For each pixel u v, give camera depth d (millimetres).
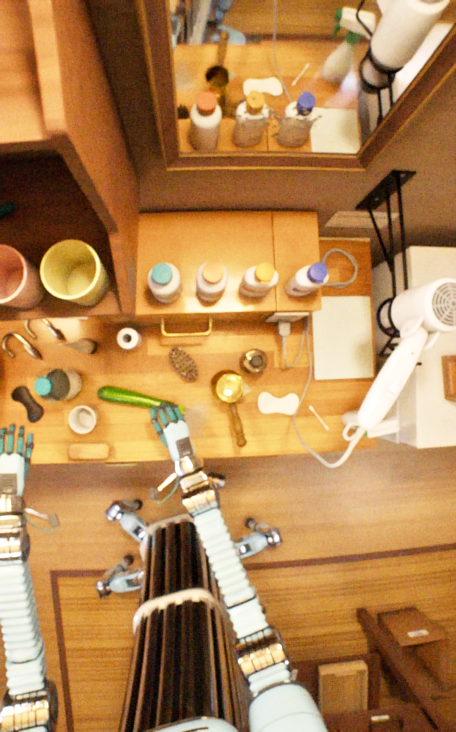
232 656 953
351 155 557
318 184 678
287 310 796
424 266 893
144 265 777
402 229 642
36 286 504
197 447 978
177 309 783
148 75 362
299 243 791
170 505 1743
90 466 1720
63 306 551
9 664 685
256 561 1770
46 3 217
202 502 817
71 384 861
